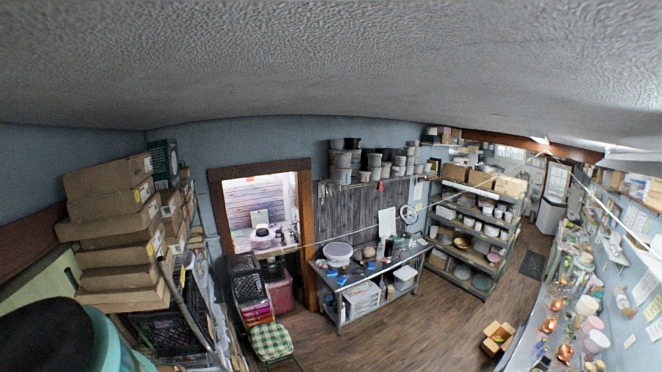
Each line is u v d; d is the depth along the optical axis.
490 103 0.654
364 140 2.351
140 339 0.549
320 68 0.474
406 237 2.777
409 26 0.224
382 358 1.811
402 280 2.557
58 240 0.255
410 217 3.113
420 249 2.477
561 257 1.578
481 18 0.148
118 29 0.102
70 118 0.265
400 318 2.396
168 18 0.132
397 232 2.960
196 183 1.589
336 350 1.968
